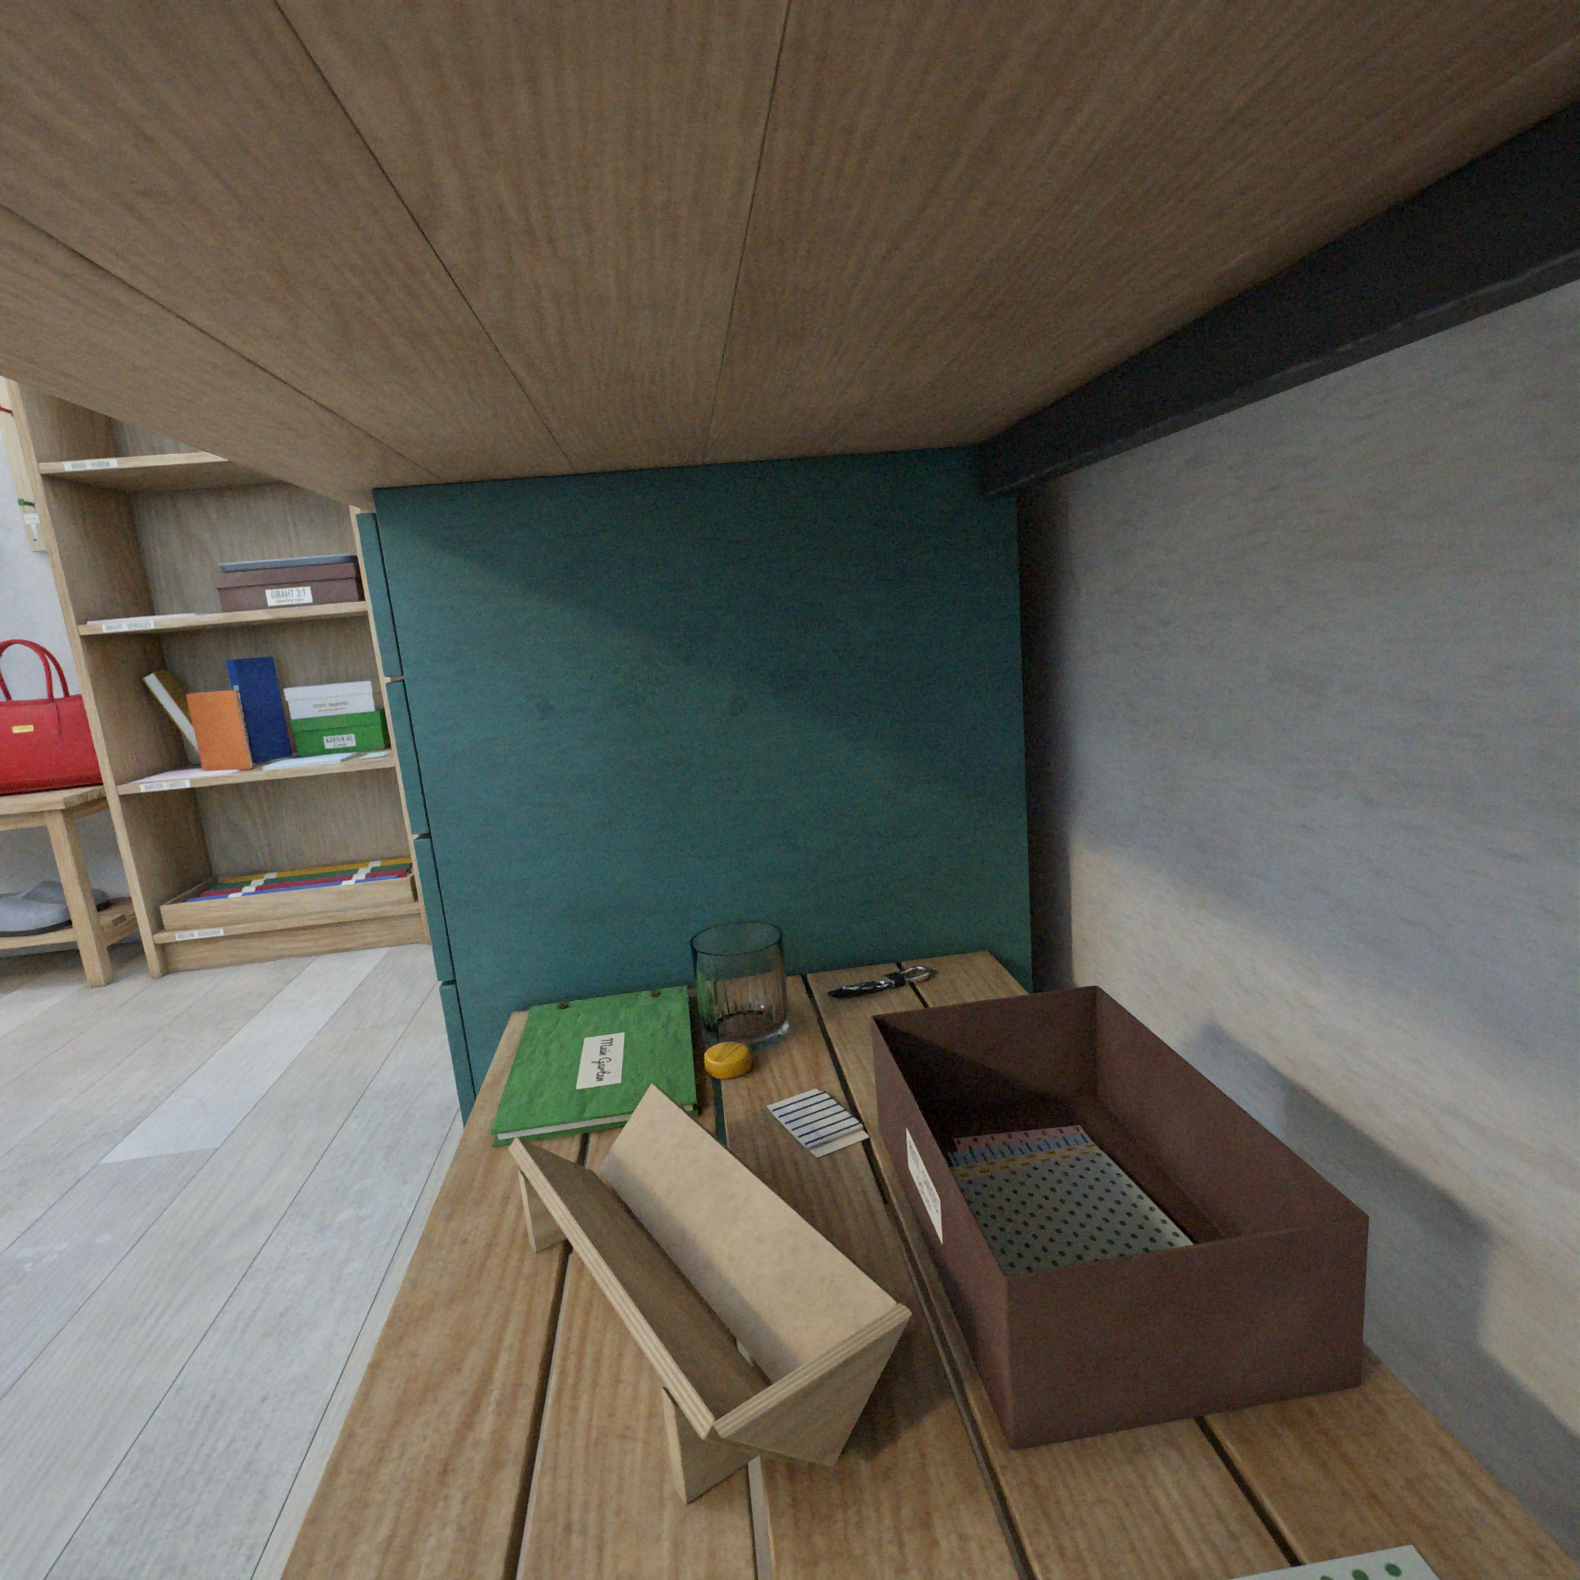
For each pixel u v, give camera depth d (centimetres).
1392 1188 56.3
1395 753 52.2
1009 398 66.6
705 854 90.3
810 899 92.5
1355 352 40.4
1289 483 58.5
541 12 20.9
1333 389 53.9
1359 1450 38.2
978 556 87.8
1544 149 30.3
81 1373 87.5
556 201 30.0
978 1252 41.0
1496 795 46.0
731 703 87.7
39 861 220.3
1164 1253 38.4
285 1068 148.7
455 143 26.0
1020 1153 59.7
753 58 23.3
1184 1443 39.2
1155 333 52.6
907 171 30.1
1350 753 55.7
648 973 92.0
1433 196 34.7
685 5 21.1
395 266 34.0
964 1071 64.5
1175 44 24.3
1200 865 73.8
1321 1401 40.6
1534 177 30.8
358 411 54.1
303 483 75.0
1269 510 60.7
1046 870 106.7
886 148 28.5
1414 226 35.7
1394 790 52.6
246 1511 71.8
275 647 214.8
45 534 178.4
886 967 93.4
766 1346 43.9
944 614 88.5
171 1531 70.7
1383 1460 37.7
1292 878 62.5
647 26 21.7
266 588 187.8
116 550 198.4
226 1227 108.2
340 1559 37.4
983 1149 60.4
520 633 84.1
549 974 90.8
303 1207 110.7
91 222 28.7
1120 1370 39.3
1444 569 47.6
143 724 201.2
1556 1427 46.5
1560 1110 44.3
